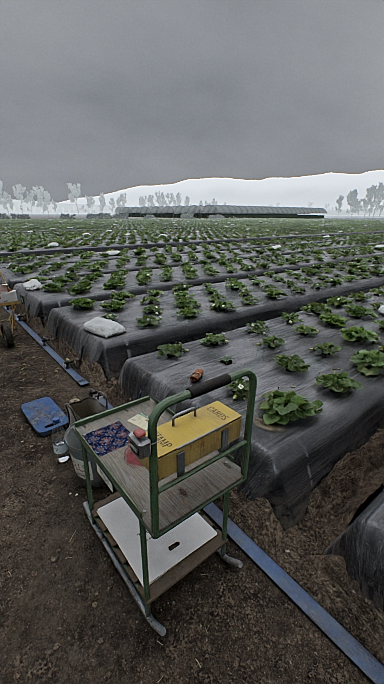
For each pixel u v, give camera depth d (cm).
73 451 152.2
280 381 203.6
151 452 77.0
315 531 139.6
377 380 205.8
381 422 192.5
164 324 307.7
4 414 221.3
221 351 247.4
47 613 111.3
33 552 131.3
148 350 285.6
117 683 94.8
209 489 101.2
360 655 100.3
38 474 170.5
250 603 114.7
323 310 336.7
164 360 232.8
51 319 351.4
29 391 250.1
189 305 356.3
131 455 115.1
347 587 112.1
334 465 162.3
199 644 103.5
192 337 313.5
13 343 326.9
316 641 104.6
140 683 94.9
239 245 1044.2
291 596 115.8
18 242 1054.0
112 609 112.6
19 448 189.5
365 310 328.0
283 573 123.1
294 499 143.7
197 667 98.3
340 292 469.5
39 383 261.9
